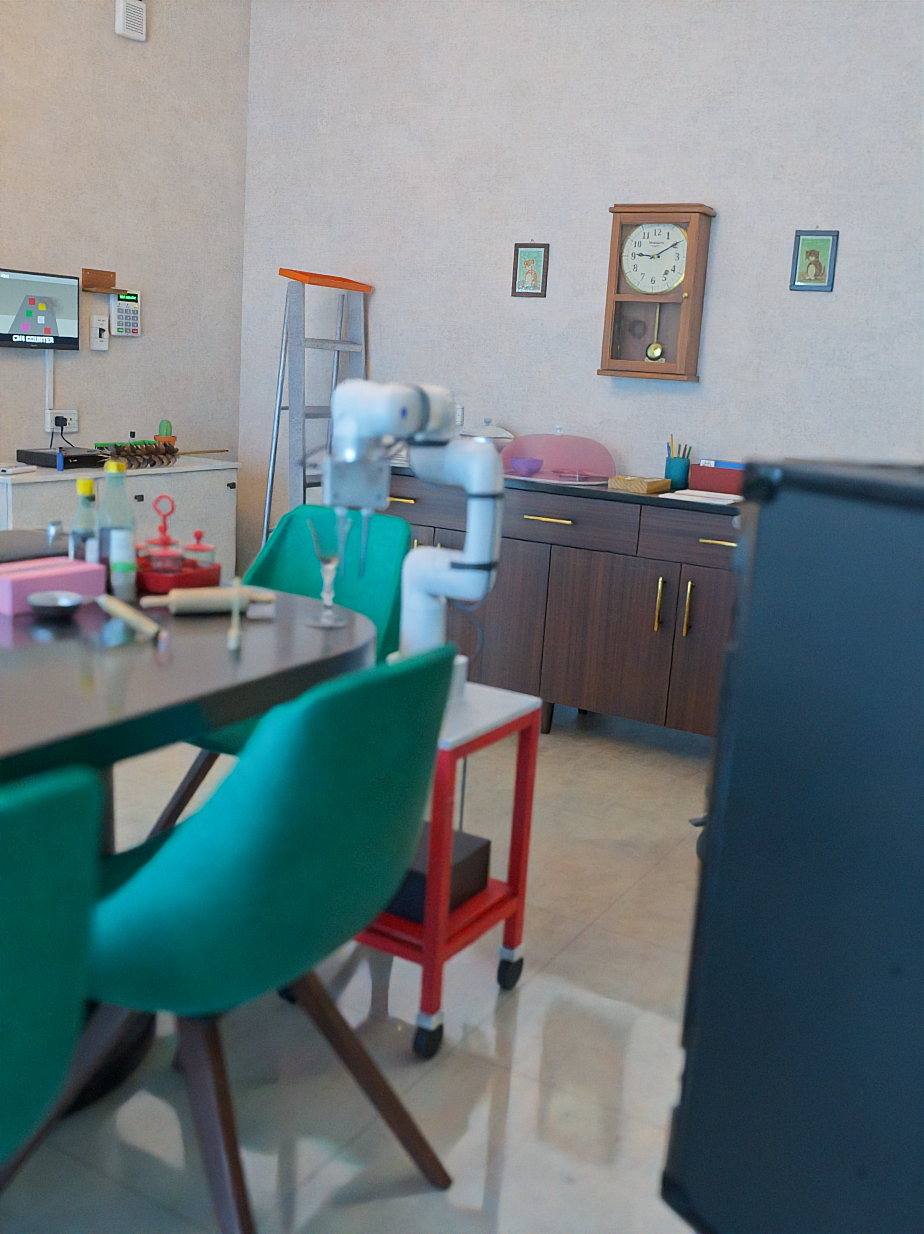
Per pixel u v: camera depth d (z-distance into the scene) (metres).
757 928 1.358
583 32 3.920
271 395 4.819
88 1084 1.869
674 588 3.602
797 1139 1.317
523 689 3.926
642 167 3.892
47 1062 1.045
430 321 4.390
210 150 4.523
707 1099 1.449
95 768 1.444
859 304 3.614
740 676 1.362
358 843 1.418
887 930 1.192
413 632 2.098
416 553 2.089
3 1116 1.010
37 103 3.809
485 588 2.037
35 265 3.912
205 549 2.300
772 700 1.319
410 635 2.102
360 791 1.384
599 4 3.877
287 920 1.351
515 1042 2.146
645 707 3.712
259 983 1.384
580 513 3.723
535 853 2.994
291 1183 1.737
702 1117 1.459
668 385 3.965
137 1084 1.947
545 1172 1.797
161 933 1.327
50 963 1.004
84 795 0.983
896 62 3.451
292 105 4.552
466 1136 1.872
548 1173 1.796
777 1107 1.342
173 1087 1.946
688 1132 1.484
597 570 3.723
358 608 2.702
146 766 3.429
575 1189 1.763
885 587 1.173
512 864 2.275
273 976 1.392
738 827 1.378
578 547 3.766
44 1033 1.026
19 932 0.956
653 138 3.858
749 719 1.352
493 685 3.983
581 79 3.950
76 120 3.955
